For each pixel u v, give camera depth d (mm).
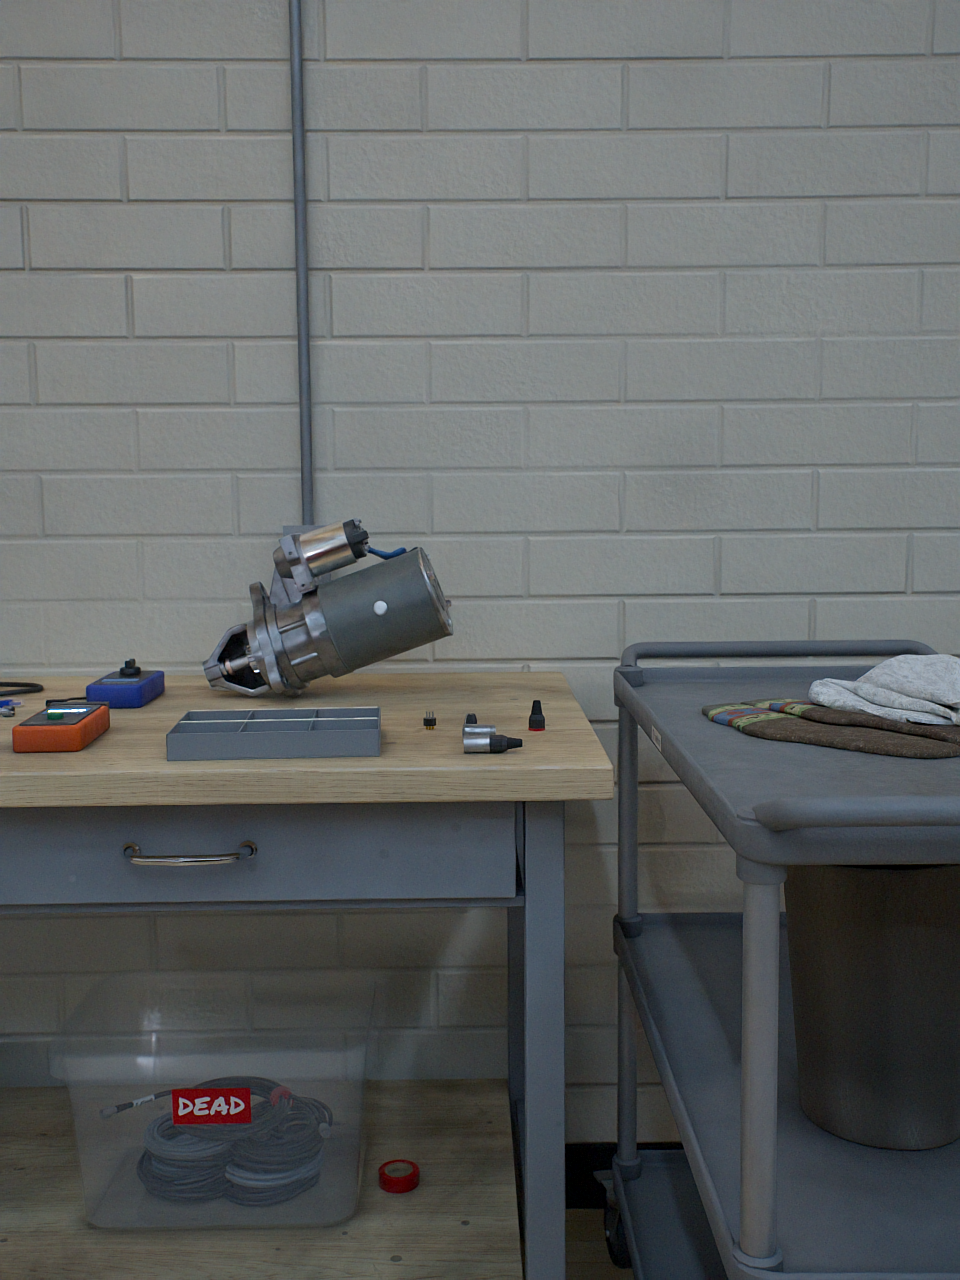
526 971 1466
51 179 2005
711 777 1299
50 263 2019
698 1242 1813
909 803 978
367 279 2027
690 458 2064
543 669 2100
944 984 1283
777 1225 1184
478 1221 1710
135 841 1441
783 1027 1610
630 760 1905
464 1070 2174
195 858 1399
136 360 2037
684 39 1993
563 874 1454
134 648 2088
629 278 2032
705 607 2091
